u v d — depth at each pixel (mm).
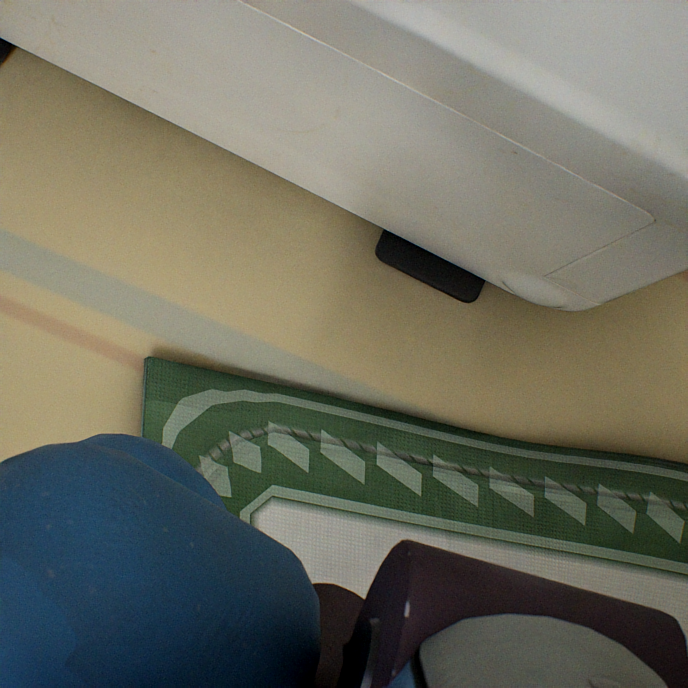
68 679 96
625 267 268
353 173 283
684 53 223
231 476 292
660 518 310
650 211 240
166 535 100
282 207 310
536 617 92
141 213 302
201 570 101
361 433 301
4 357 289
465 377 311
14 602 96
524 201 260
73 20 269
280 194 310
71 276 296
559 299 298
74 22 270
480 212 274
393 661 92
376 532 295
